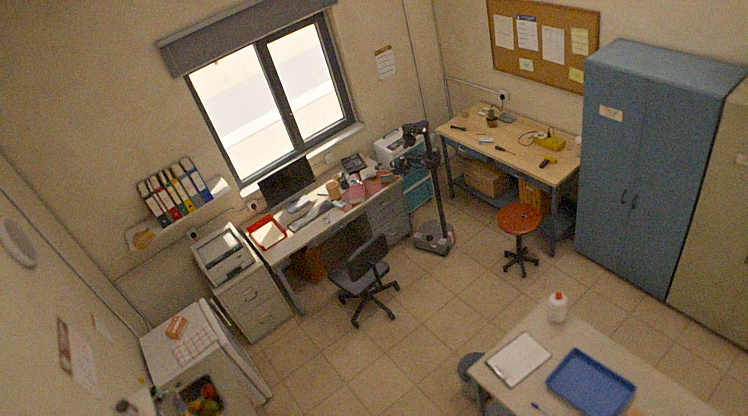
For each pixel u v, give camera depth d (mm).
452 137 4149
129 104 3045
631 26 2774
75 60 2702
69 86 2745
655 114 2527
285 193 3934
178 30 3036
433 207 4802
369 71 4203
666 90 2381
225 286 3526
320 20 3780
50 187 2923
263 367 3711
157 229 3328
